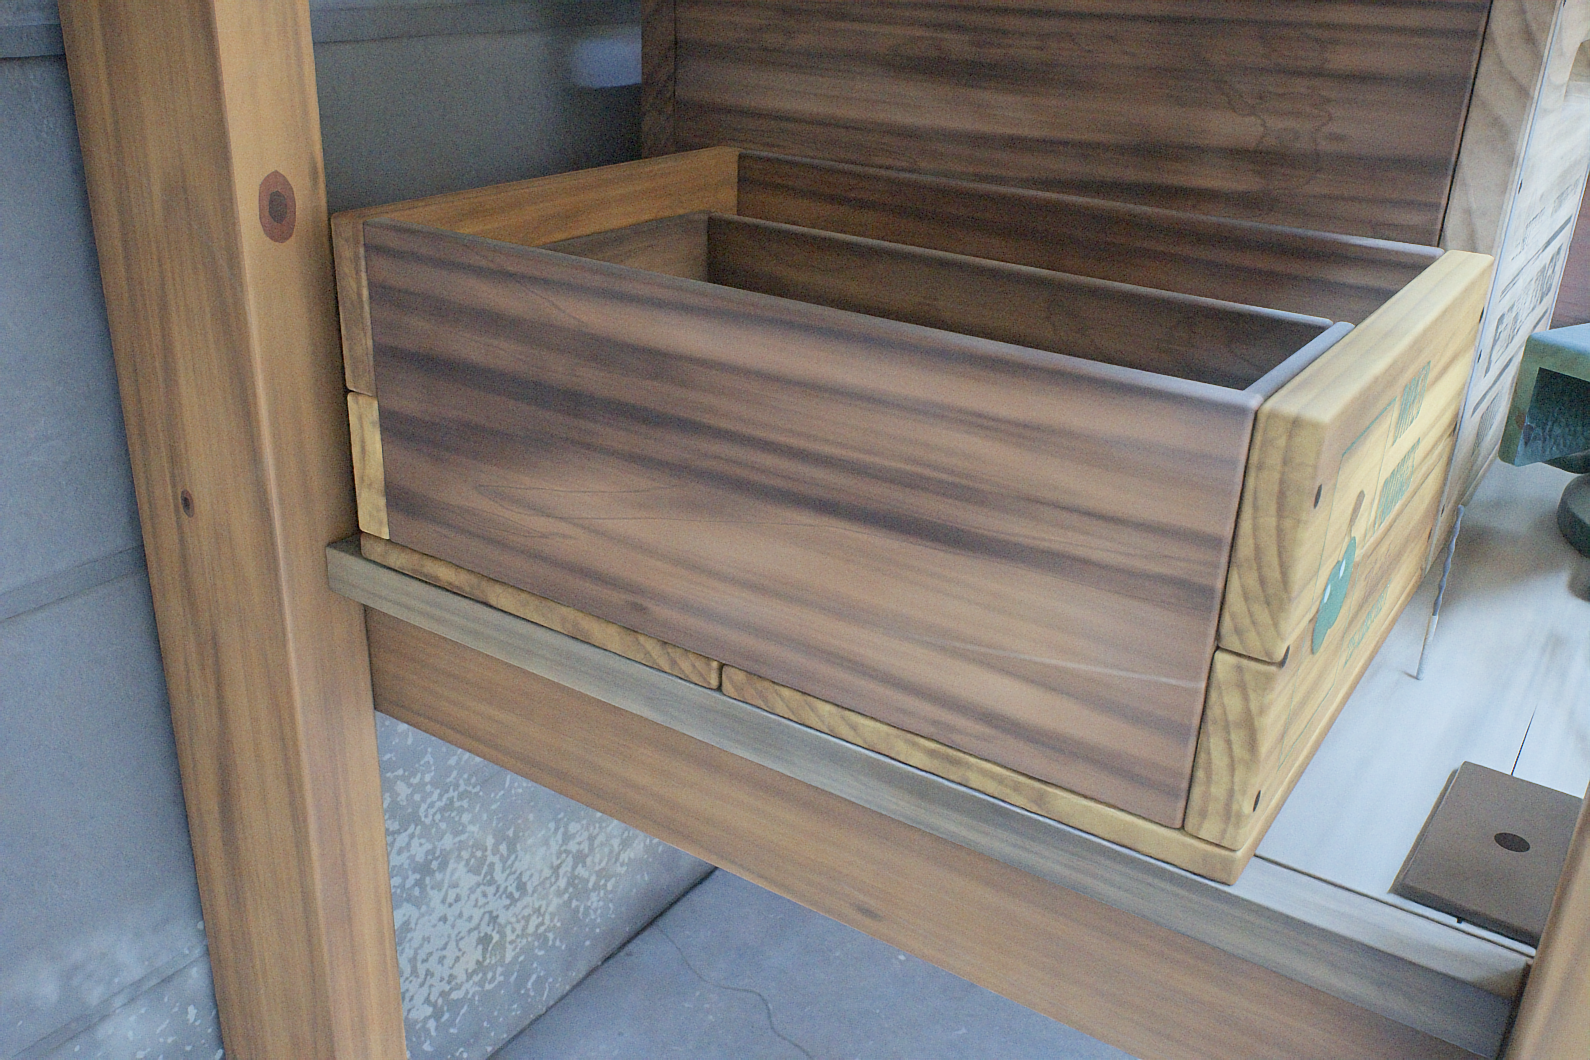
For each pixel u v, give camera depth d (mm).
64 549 555
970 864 432
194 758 602
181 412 525
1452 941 347
